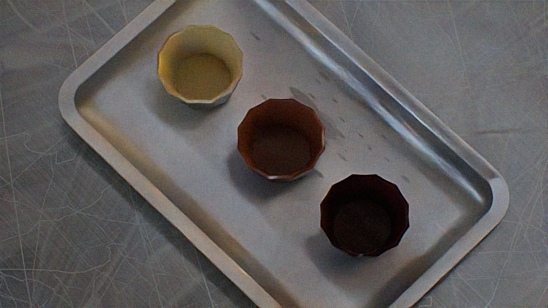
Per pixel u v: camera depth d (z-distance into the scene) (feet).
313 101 2.109
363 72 2.085
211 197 2.075
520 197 2.079
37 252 2.067
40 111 2.121
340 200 2.035
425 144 2.081
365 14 2.153
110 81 2.115
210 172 2.084
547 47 2.137
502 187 2.036
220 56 2.106
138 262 2.062
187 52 2.100
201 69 2.110
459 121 2.109
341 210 2.054
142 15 2.108
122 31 2.103
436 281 2.003
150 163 2.086
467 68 2.130
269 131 2.085
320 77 2.119
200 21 2.143
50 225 2.077
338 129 2.098
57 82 2.132
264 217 2.066
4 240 2.072
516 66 2.130
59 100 2.077
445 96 2.119
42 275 2.059
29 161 2.102
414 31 2.146
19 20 2.158
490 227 2.022
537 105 2.114
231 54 2.067
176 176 2.083
